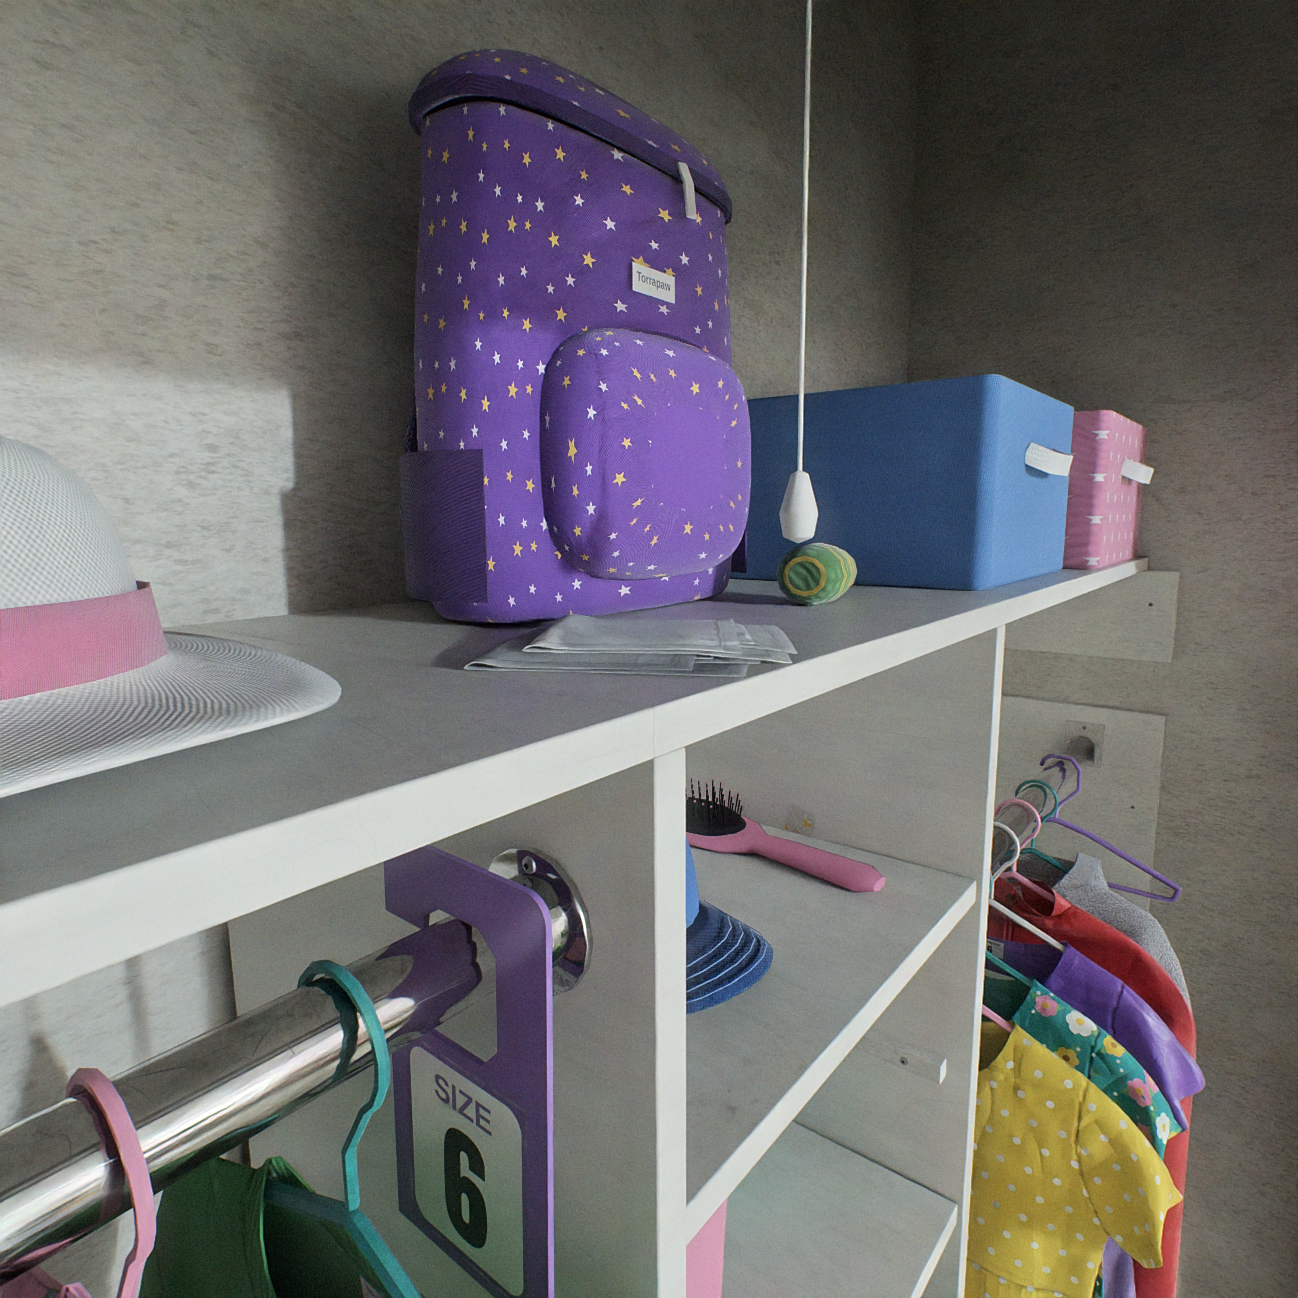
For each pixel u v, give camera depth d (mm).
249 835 169
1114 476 917
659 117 791
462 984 278
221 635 449
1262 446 1055
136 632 244
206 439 494
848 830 686
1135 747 1172
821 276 1071
